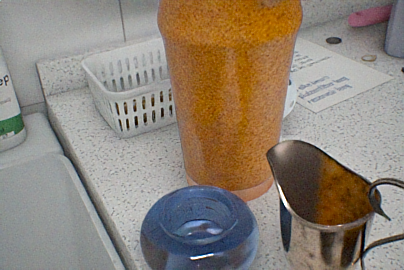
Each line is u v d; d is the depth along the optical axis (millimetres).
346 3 915
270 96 467
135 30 771
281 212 378
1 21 682
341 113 671
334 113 672
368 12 849
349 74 754
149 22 775
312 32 886
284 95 490
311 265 378
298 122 658
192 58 440
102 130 665
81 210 616
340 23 910
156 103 635
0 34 689
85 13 725
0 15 678
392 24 773
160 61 739
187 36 428
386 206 525
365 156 594
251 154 499
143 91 612
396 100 690
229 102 457
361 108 679
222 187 523
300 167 403
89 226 591
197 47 428
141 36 780
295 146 396
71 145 644
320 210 426
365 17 843
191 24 423
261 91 457
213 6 409
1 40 693
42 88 738
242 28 415
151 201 546
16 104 669
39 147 683
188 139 509
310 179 411
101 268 581
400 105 680
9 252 708
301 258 380
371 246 368
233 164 503
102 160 611
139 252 487
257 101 462
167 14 440
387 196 537
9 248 705
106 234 544
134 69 723
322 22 911
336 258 368
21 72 725
